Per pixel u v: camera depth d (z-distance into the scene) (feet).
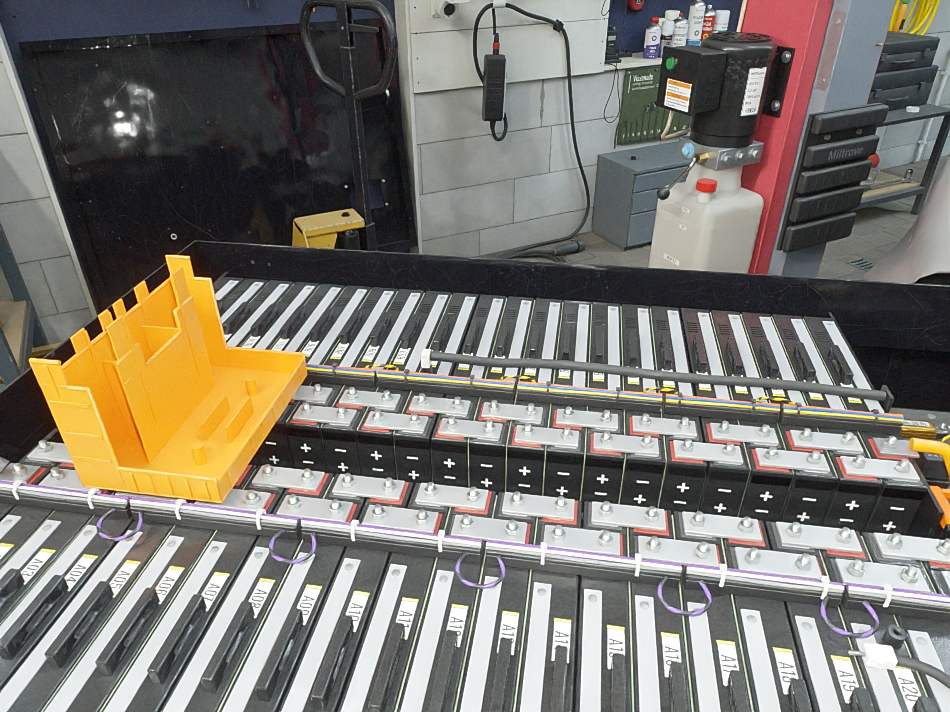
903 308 2.821
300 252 3.153
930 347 2.891
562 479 2.121
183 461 1.959
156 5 7.083
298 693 1.418
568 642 1.514
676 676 1.395
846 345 2.546
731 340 2.501
